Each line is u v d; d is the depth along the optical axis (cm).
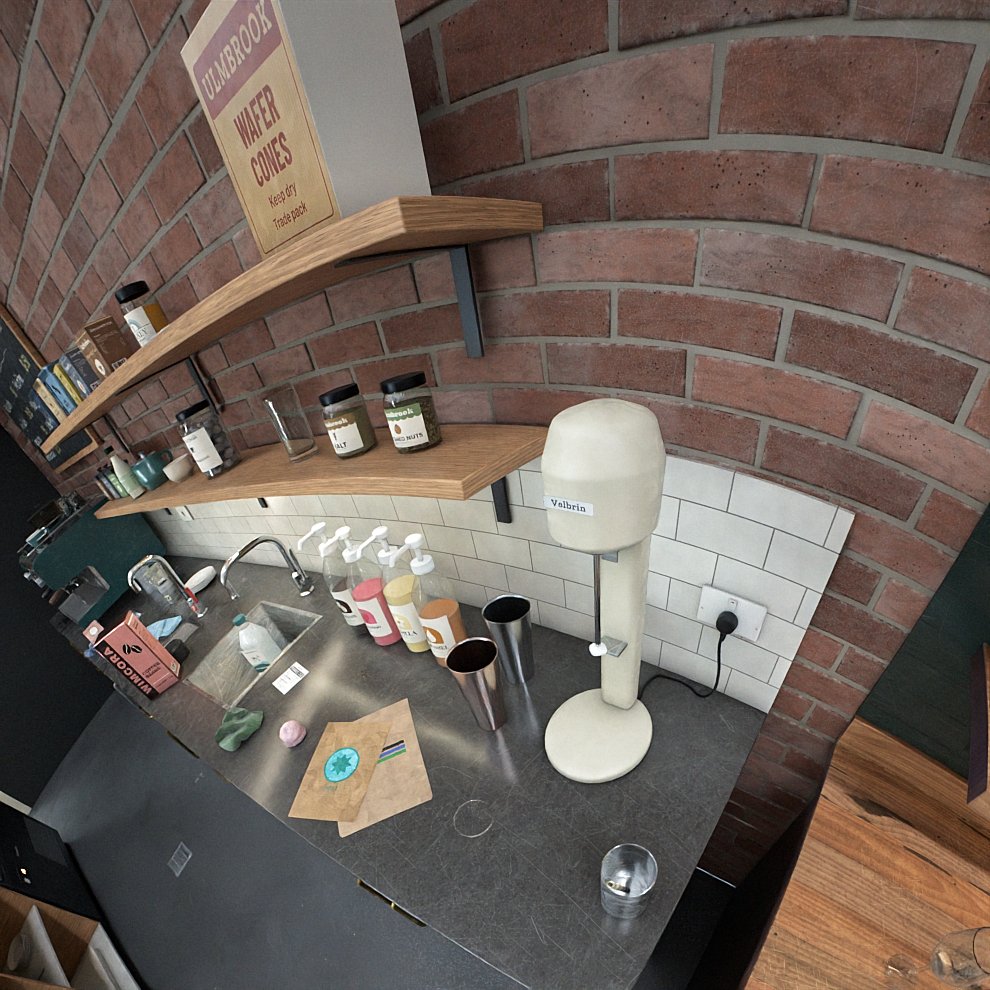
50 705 190.8
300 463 54.5
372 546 92.0
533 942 68.7
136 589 85.1
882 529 42.6
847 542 47.2
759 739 93.1
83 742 220.7
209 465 58.6
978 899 66.1
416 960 157.9
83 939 146.1
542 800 77.5
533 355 40.1
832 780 75.4
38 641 162.2
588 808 76.7
